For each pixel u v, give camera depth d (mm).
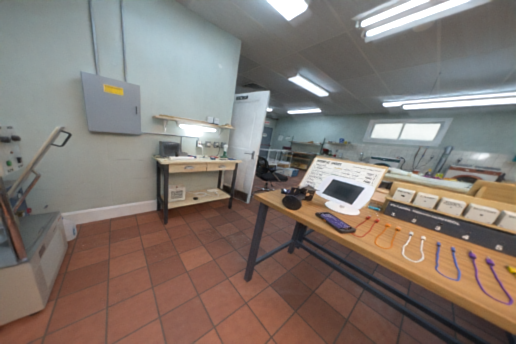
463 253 542
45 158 1259
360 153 5016
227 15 1530
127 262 1143
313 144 6196
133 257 1192
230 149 2466
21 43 1032
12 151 584
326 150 5526
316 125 6055
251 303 947
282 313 909
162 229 1566
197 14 1551
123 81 1312
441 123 3785
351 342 806
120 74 1361
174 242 1400
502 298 375
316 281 1149
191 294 963
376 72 2312
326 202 884
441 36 1513
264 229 1755
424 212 706
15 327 730
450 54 1756
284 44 1881
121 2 1219
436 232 677
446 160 3716
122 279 1012
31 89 1113
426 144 3933
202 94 1830
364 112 4766
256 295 1000
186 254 1276
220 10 1478
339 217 725
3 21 971
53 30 1088
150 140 1663
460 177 3171
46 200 1340
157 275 1065
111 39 1264
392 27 942
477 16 1268
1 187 591
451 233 652
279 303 964
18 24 1004
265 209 920
